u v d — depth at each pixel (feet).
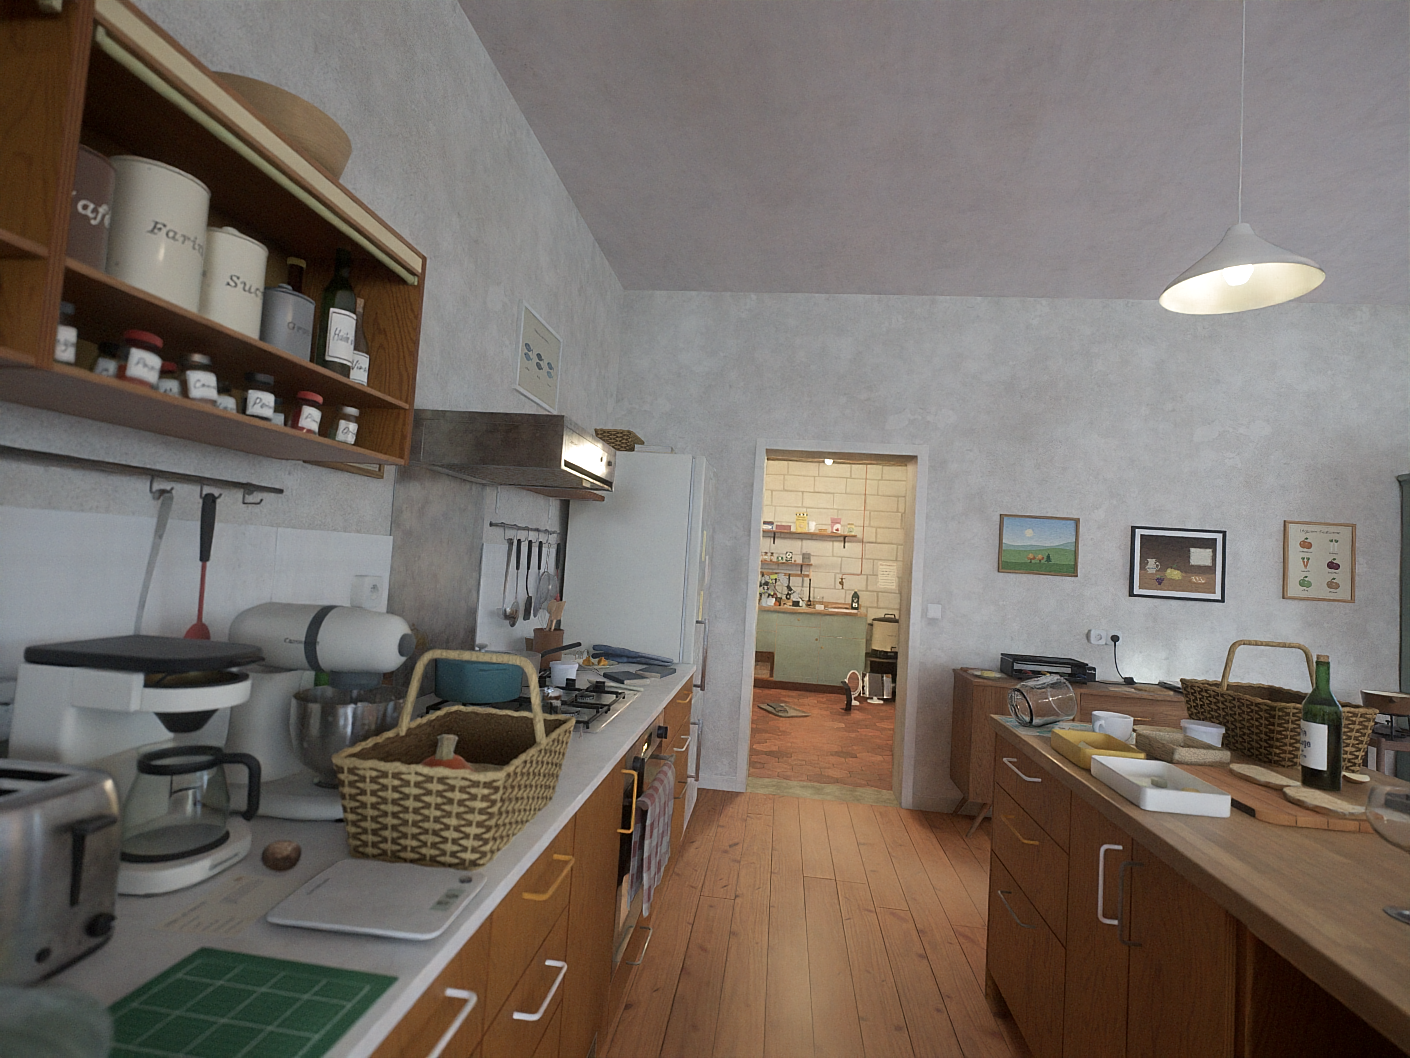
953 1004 7.259
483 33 7.533
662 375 14.328
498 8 7.171
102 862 2.528
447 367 7.329
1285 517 12.844
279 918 2.751
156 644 3.340
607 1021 5.920
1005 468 13.454
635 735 6.249
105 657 3.009
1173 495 13.084
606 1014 5.865
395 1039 2.456
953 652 13.352
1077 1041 5.218
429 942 2.755
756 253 12.432
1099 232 10.928
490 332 8.311
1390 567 12.597
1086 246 11.405
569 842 4.476
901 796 13.296
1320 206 9.817
